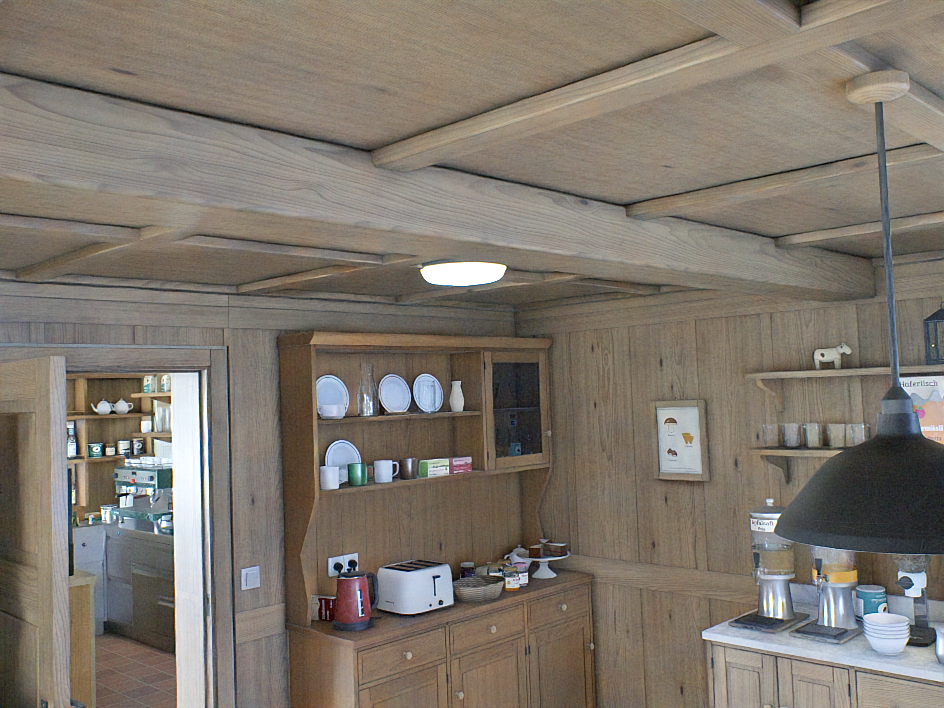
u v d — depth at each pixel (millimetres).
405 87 1450
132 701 5679
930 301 3567
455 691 3956
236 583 3735
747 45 1237
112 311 3430
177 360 3615
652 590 4443
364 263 3100
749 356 4100
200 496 3716
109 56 1277
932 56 1399
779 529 1380
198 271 3365
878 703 3068
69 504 5103
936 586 3539
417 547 4442
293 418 3874
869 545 1221
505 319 5028
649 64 1351
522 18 1200
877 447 1338
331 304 4170
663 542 4403
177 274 3422
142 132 1456
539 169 2017
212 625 3667
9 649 2574
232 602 3740
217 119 1564
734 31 1187
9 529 2584
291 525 3875
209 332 3725
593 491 4700
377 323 4366
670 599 4372
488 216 2038
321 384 4073
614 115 1640
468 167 1975
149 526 7181
